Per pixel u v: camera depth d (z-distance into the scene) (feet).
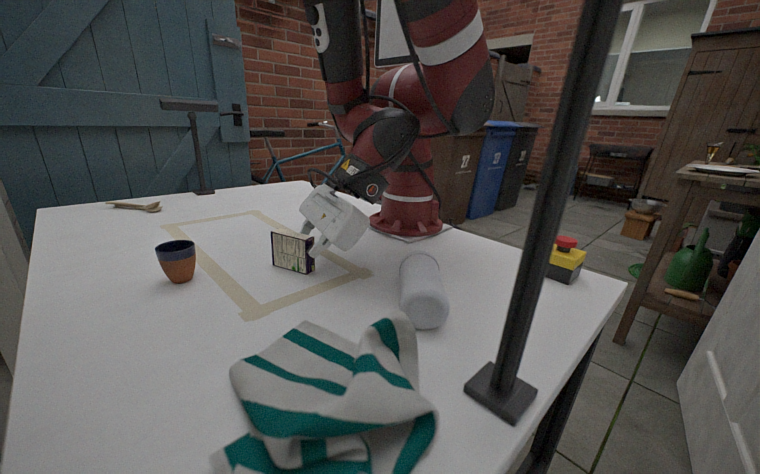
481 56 1.647
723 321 3.725
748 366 2.955
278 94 7.830
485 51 1.663
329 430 0.856
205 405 1.077
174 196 3.590
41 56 3.283
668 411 4.041
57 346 1.306
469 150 9.707
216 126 4.851
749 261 3.570
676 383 4.499
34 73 3.276
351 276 1.988
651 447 3.572
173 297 1.681
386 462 0.890
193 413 1.047
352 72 1.982
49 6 3.237
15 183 3.419
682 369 4.769
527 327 1.045
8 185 3.383
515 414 1.053
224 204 3.377
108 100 3.787
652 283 5.226
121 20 3.742
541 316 1.669
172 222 2.776
